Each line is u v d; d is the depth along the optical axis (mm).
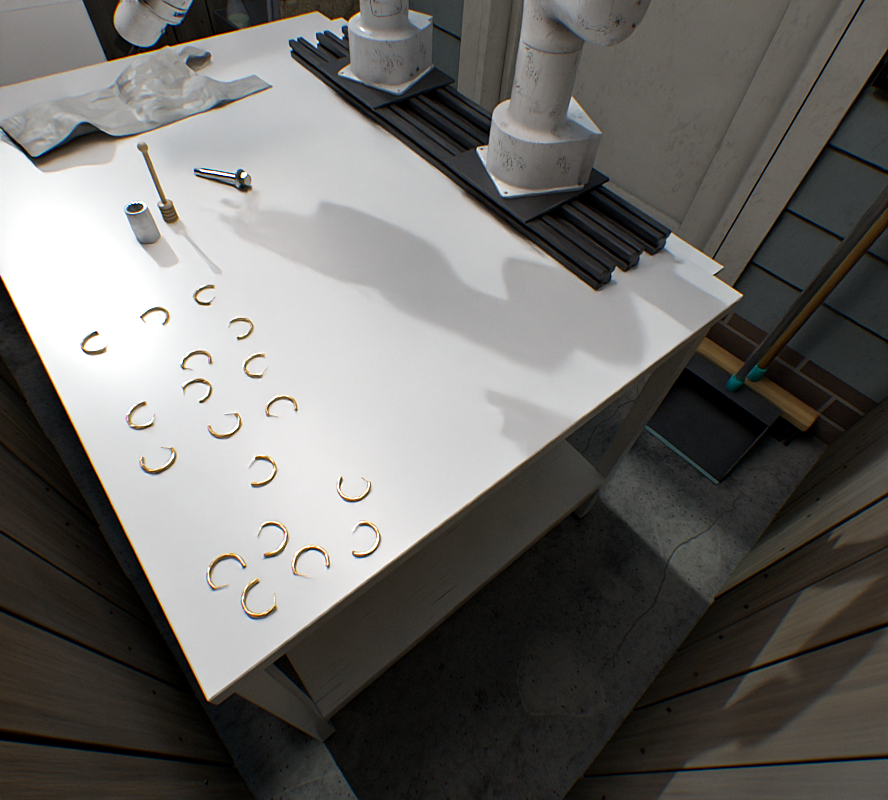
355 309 676
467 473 551
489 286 712
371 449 561
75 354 613
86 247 717
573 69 672
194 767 758
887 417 1102
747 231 1313
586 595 1204
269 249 733
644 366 645
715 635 949
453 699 1072
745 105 1313
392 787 986
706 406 1521
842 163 1117
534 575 1224
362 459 554
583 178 788
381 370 622
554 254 745
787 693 553
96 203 771
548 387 620
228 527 505
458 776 1000
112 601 913
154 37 719
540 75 669
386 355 635
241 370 612
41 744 460
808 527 964
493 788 992
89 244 720
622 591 1213
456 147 891
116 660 750
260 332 646
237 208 780
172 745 729
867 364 1283
